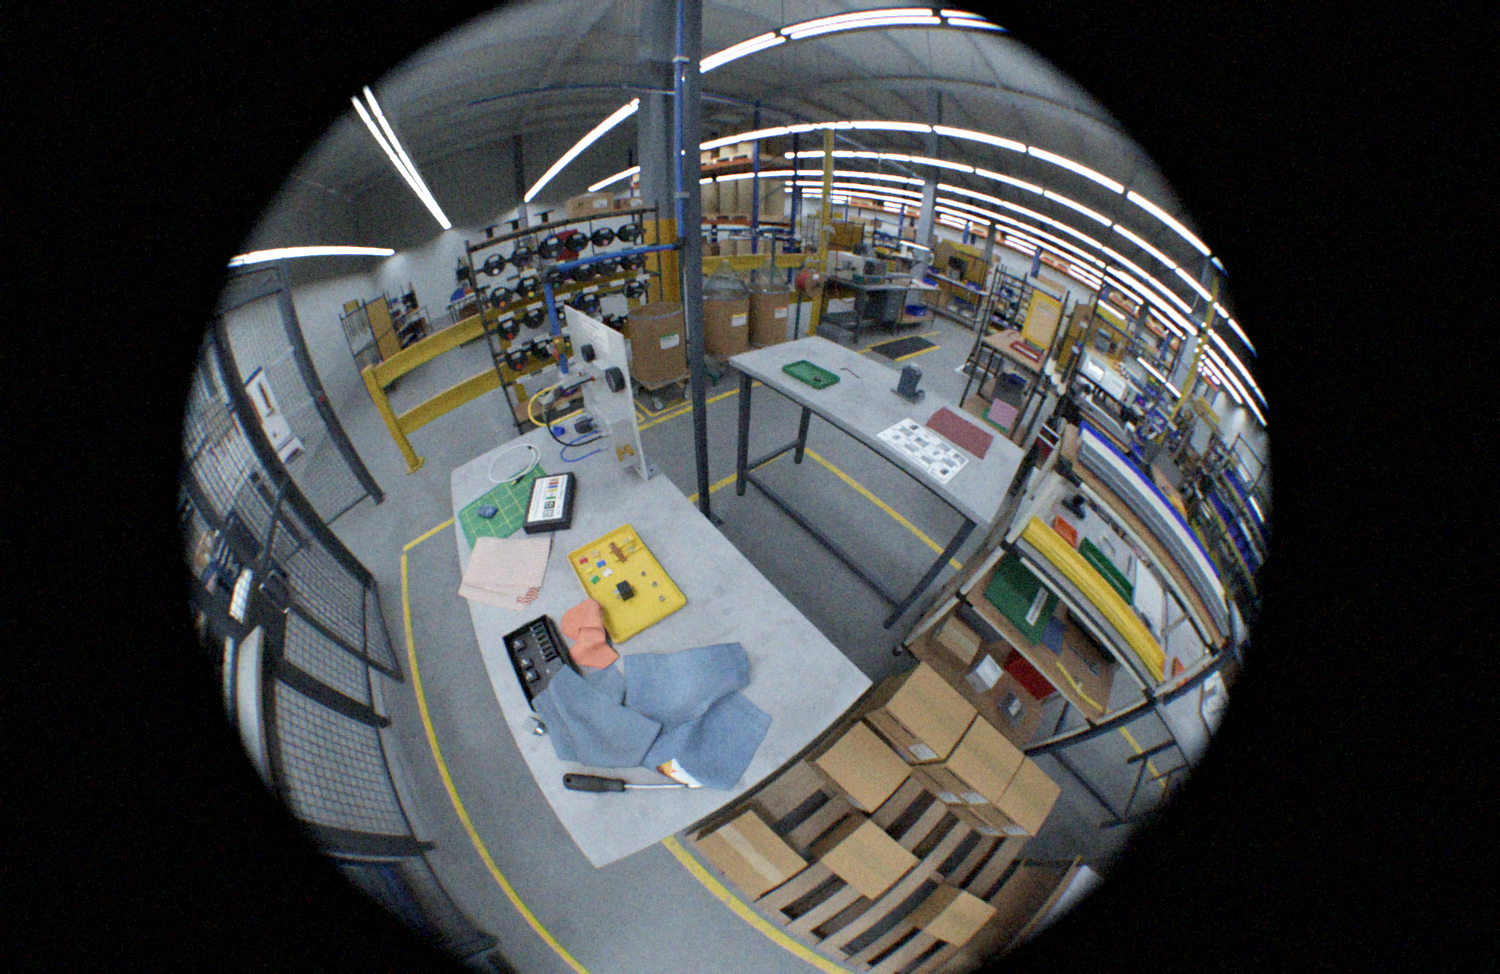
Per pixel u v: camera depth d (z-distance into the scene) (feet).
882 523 6.189
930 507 6.467
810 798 3.006
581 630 1.878
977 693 3.369
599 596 2.152
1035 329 5.508
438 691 3.550
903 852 1.748
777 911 1.619
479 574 2.171
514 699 1.589
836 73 9.304
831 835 2.288
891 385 4.328
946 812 2.469
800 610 5.007
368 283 16.798
